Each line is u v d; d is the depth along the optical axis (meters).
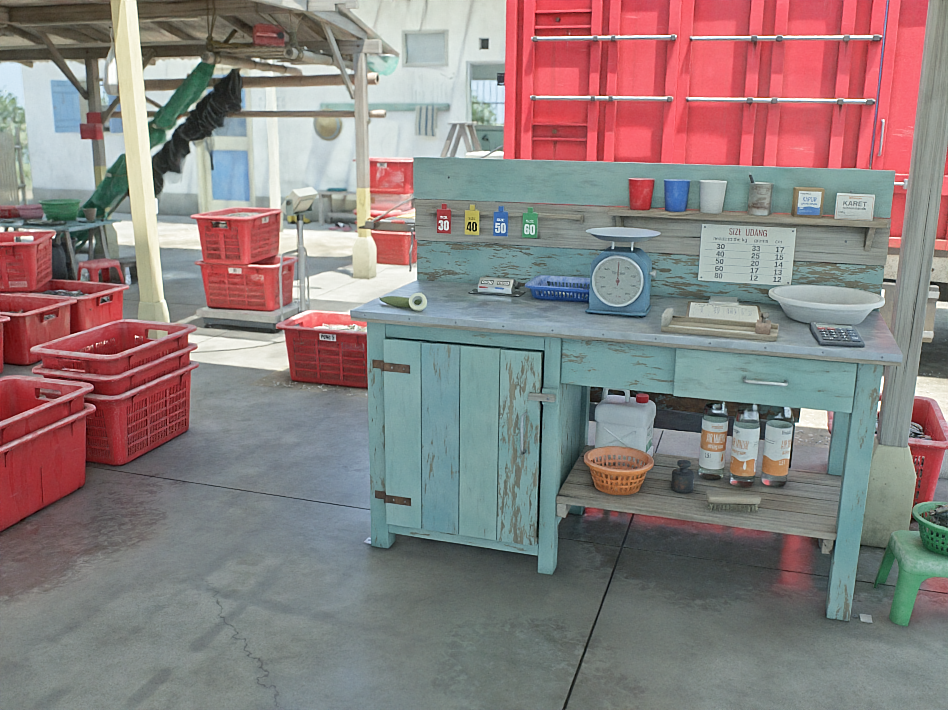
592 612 2.687
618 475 2.804
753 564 2.981
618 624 2.624
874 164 4.879
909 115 4.806
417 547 3.082
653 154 5.165
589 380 2.722
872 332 2.639
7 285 5.643
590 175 3.112
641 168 3.054
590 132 5.200
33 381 3.544
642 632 2.583
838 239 2.916
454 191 3.274
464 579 2.872
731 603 2.740
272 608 2.690
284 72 8.292
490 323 2.732
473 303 2.986
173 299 7.105
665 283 3.120
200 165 12.560
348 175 11.885
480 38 11.004
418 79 11.294
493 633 2.573
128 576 2.862
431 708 2.242
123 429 3.709
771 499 2.828
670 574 2.913
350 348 4.793
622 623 2.629
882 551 3.073
